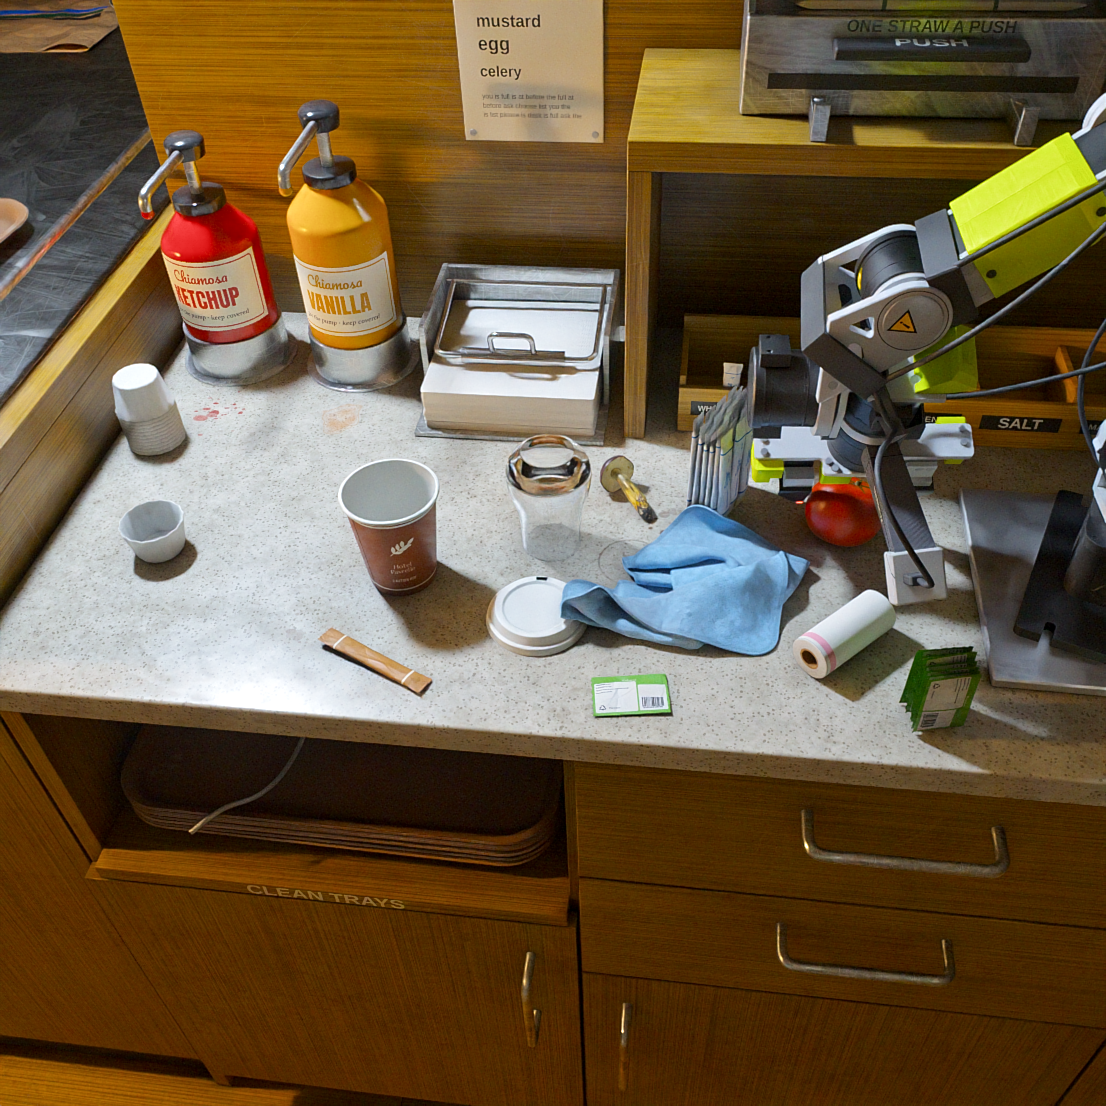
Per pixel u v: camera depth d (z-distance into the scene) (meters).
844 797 0.813
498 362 1.045
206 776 1.073
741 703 0.812
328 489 1.005
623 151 1.054
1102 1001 0.977
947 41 0.803
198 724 0.844
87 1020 1.389
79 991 1.324
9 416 0.934
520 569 0.921
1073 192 0.621
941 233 0.681
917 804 0.807
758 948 0.991
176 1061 1.510
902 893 0.895
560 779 1.035
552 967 1.071
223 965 1.168
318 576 0.924
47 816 1.031
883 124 0.849
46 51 1.572
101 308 1.057
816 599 0.885
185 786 1.065
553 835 1.024
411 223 1.136
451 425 1.055
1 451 0.904
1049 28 0.797
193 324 1.100
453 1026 1.202
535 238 1.130
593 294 1.125
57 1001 1.356
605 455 1.027
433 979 1.125
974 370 0.707
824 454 0.834
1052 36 0.801
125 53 1.557
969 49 0.791
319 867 1.039
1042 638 0.834
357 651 0.852
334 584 0.916
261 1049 1.326
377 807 1.041
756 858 0.886
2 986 1.345
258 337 1.115
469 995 1.141
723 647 0.842
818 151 0.831
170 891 1.062
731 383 1.006
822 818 0.835
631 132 0.855
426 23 0.995
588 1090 1.282
